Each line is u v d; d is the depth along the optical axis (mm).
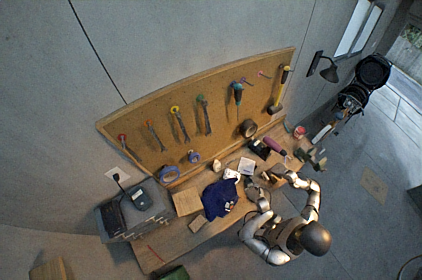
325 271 1153
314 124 2338
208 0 302
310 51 748
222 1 320
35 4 109
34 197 342
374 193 1577
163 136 562
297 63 769
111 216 571
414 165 1727
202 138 737
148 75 376
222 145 926
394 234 1195
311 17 529
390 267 973
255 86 671
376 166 1817
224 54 470
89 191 532
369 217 1408
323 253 372
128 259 1032
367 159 1903
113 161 515
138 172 662
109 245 933
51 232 512
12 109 178
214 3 315
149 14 260
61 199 446
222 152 1055
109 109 370
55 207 445
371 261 1091
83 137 367
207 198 896
